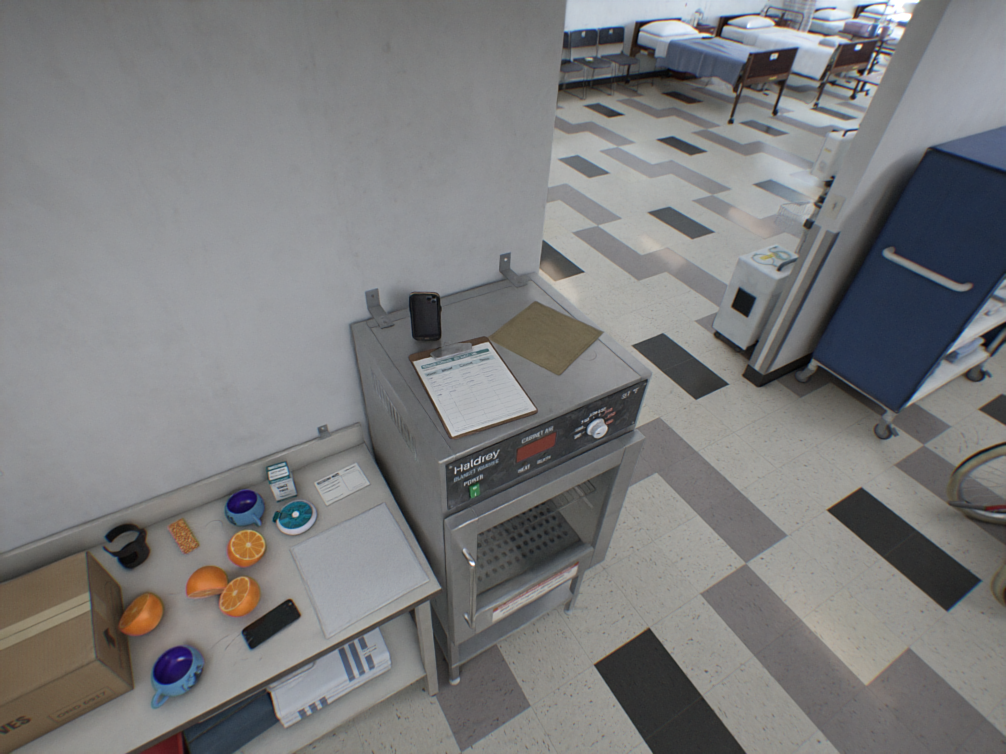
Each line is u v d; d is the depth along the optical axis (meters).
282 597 1.471
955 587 2.516
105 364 1.296
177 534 1.584
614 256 4.667
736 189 5.797
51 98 0.965
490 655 2.231
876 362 3.057
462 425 1.251
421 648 1.825
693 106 7.967
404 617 2.067
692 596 2.444
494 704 2.099
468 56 1.294
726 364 3.649
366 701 1.853
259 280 1.365
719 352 3.742
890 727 2.083
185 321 1.332
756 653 2.270
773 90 8.748
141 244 1.180
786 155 6.596
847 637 2.331
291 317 1.474
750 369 3.499
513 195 1.605
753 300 3.451
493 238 1.664
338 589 1.489
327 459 1.823
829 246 2.825
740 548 2.630
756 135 7.104
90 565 1.330
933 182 2.558
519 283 1.702
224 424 1.573
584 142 6.710
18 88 0.936
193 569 1.522
